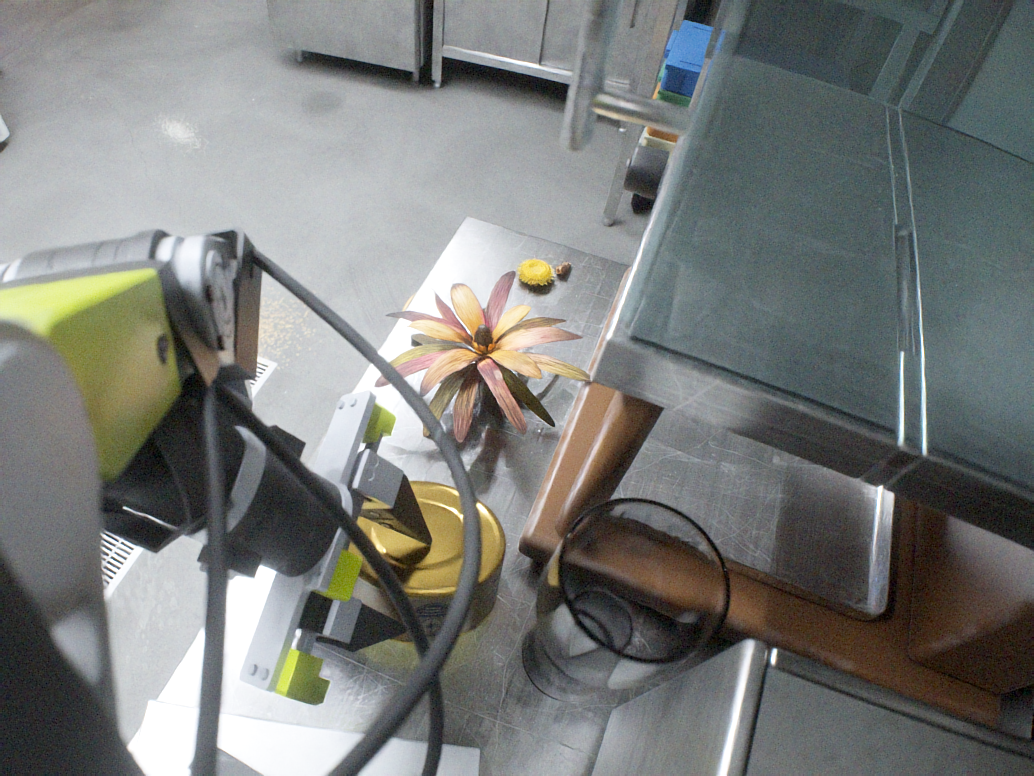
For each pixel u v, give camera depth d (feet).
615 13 0.610
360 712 1.321
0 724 0.215
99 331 0.430
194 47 8.472
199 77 7.953
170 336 0.605
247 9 9.139
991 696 1.123
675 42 5.113
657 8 5.710
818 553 1.323
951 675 1.142
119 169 6.840
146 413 0.510
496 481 1.622
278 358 5.232
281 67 8.005
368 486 1.084
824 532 1.350
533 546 1.388
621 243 5.920
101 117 7.509
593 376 0.888
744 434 0.834
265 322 5.460
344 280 5.718
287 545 0.952
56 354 0.321
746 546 1.341
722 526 1.369
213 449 0.610
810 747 0.664
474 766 1.226
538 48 6.618
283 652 0.949
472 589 0.612
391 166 6.671
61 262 0.666
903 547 1.325
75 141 7.229
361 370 5.139
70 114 7.604
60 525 0.294
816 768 0.650
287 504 0.938
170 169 6.789
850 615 1.231
